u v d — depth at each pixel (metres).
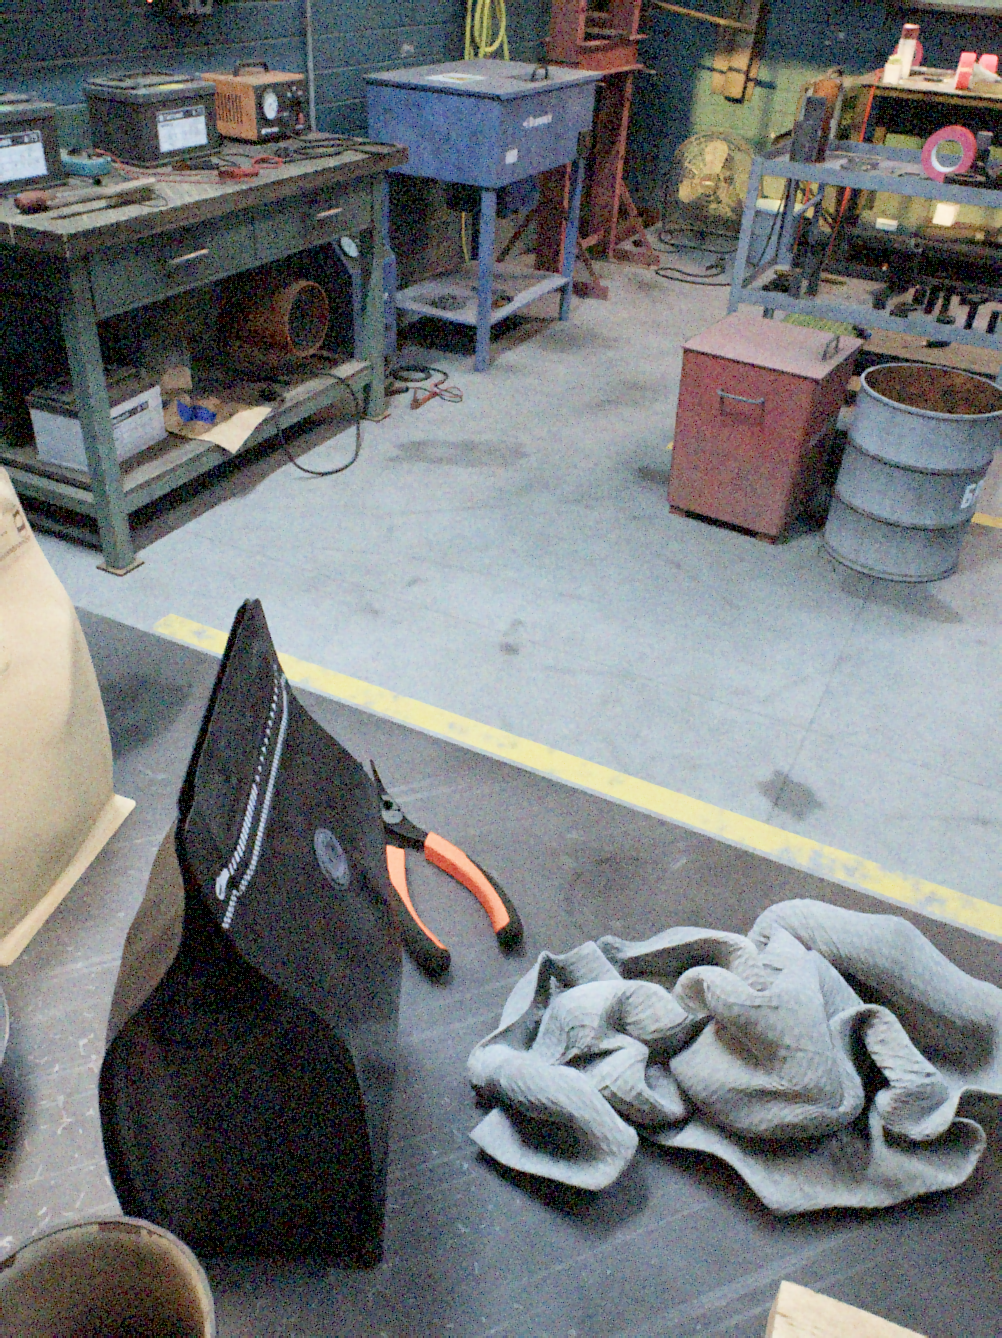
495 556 2.770
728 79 5.383
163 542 2.737
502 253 4.793
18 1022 0.520
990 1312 0.434
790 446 2.724
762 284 3.214
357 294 3.504
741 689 2.343
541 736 2.172
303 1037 0.352
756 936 0.555
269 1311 0.420
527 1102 0.464
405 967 0.559
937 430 2.541
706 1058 0.480
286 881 0.358
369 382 3.398
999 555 2.924
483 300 3.727
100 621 0.808
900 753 2.189
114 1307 0.394
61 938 0.563
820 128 2.922
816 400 2.667
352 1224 0.428
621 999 0.498
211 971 0.359
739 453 2.808
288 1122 0.381
